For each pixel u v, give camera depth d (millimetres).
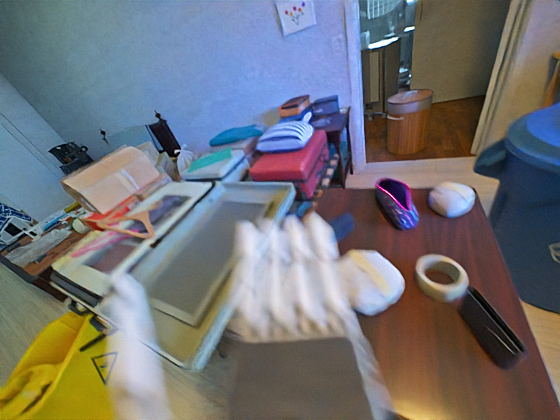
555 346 811
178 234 943
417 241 614
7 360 1602
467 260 531
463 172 1689
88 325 1080
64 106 3494
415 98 1841
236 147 1440
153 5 1885
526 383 349
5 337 1813
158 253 863
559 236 705
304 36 1607
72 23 2349
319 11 1478
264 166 1196
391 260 593
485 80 2509
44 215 4160
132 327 131
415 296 504
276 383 95
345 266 548
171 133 2859
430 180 1732
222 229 942
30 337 1721
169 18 1906
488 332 376
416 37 2502
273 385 95
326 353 105
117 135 3203
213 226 978
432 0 2267
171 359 505
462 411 348
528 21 1150
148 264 829
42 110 3862
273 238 175
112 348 1176
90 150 4146
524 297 922
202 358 518
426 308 478
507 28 1303
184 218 984
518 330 402
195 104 2425
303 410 86
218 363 1137
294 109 1623
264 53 1793
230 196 1148
